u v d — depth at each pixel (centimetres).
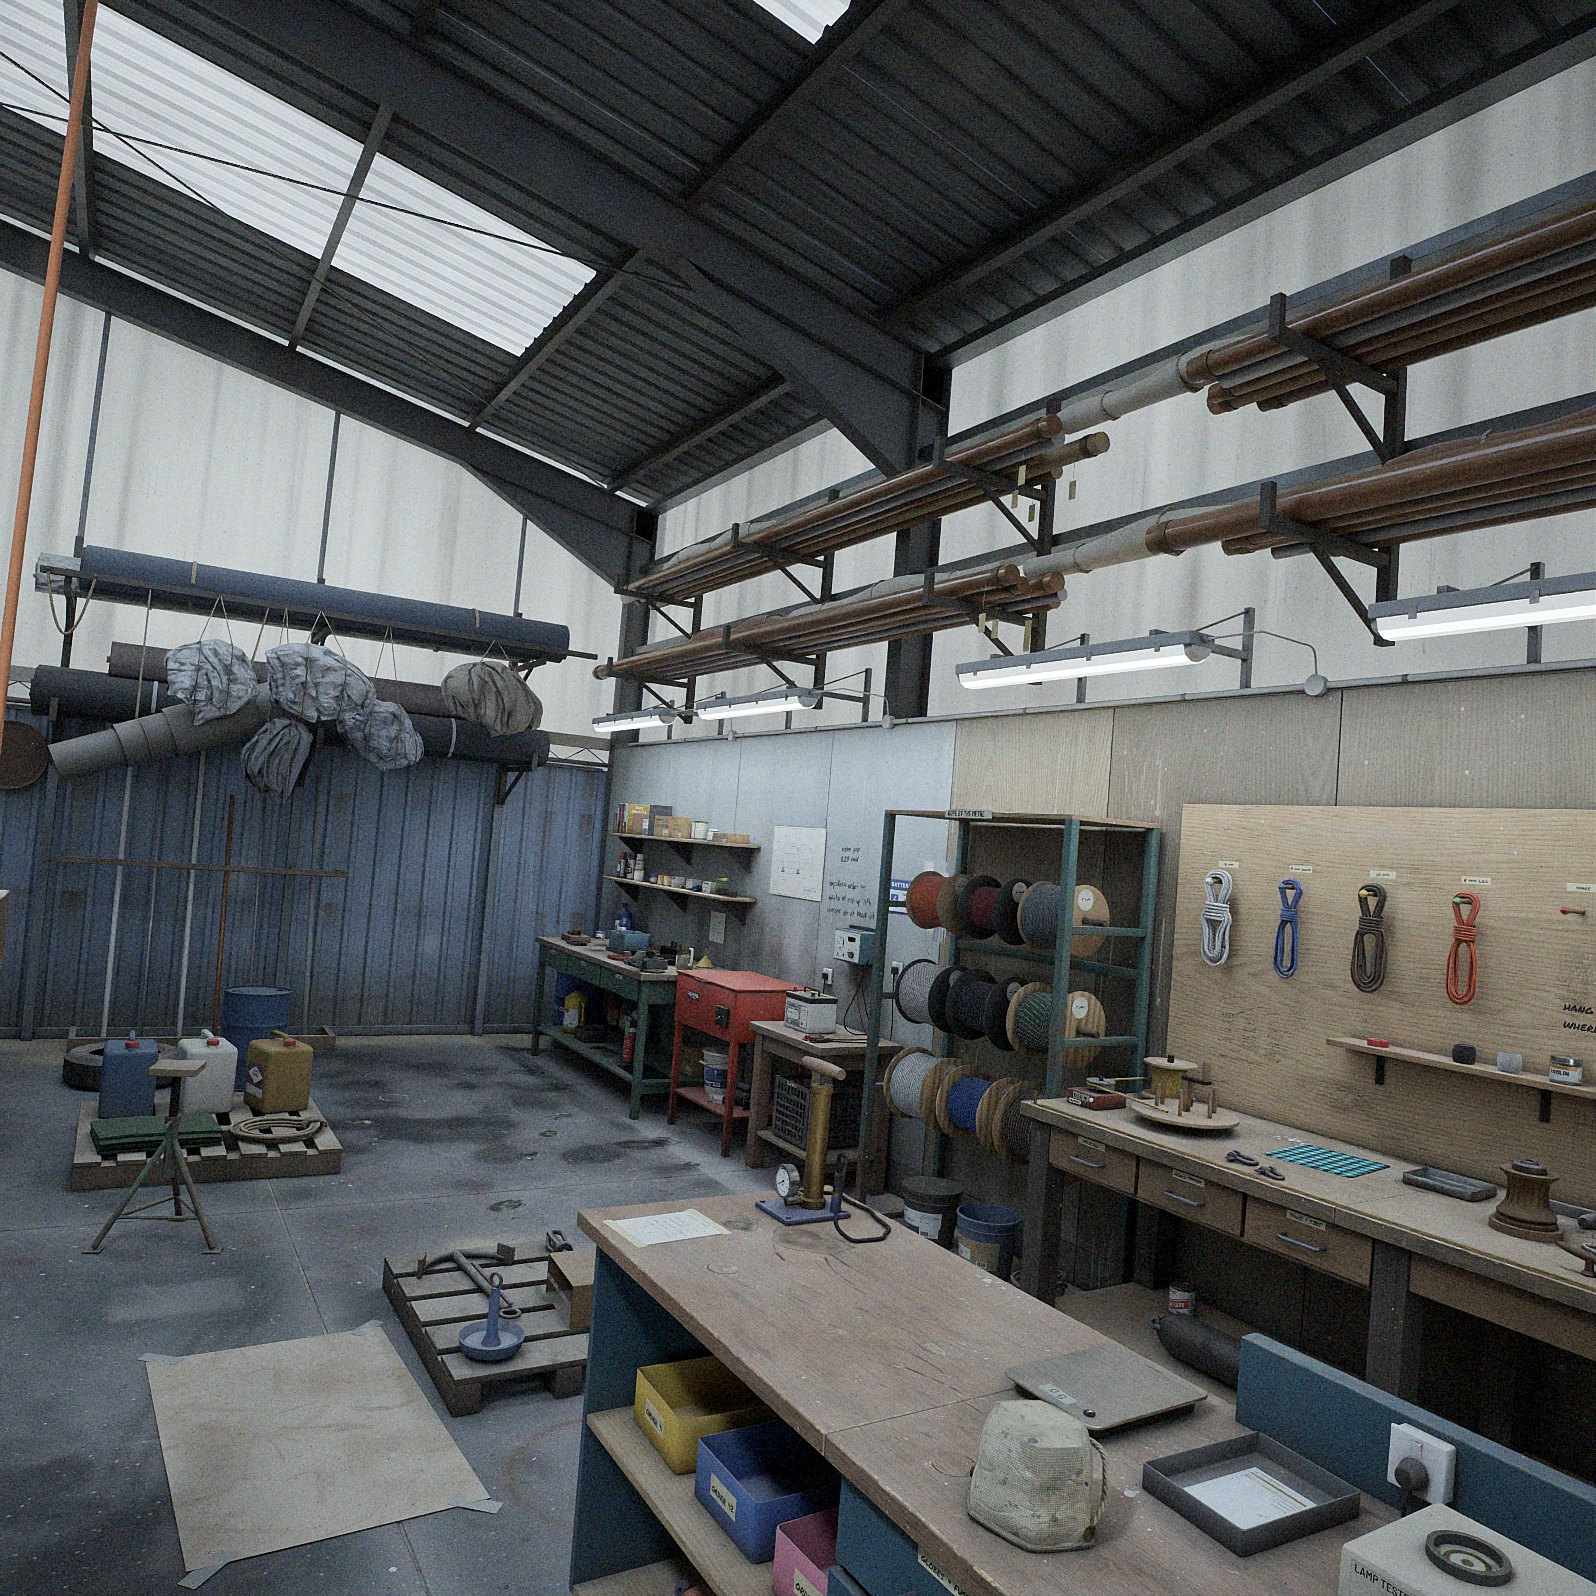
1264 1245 311.3
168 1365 335.1
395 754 760.8
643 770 891.4
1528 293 315.7
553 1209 507.2
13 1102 597.2
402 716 761.8
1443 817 348.7
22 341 753.7
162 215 703.9
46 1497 266.3
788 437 756.0
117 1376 326.5
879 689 665.9
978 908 477.9
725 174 517.1
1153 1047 439.6
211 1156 502.0
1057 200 500.0
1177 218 494.8
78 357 770.7
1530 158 366.3
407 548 888.3
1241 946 407.3
